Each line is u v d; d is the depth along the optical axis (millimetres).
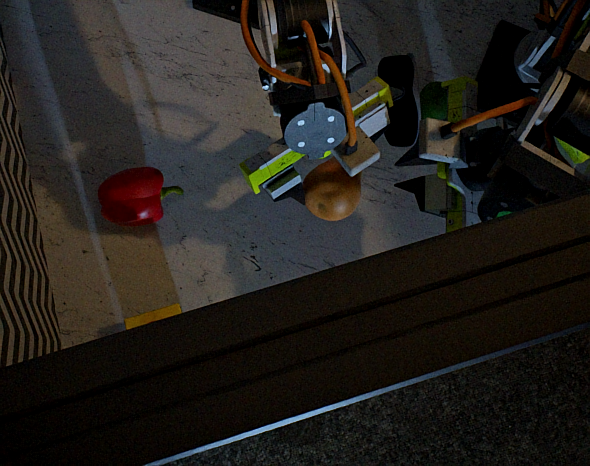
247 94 1086
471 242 253
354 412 1562
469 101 812
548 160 664
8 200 874
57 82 1097
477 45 1111
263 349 249
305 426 1554
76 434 233
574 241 254
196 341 242
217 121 1071
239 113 1075
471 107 812
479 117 676
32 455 230
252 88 1089
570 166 675
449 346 241
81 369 239
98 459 229
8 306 752
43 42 1122
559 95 652
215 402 235
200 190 1032
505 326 243
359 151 748
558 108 682
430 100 1024
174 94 1087
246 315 245
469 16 1129
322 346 249
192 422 233
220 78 1096
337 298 247
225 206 1023
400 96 1042
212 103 1081
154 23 1132
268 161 817
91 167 1047
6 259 793
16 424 242
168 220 1017
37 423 242
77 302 977
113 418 242
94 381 238
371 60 1104
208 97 1085
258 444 1542
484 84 1070
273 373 239
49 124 1072
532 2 1137
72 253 1002
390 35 1119
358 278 249
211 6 1125
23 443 240
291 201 1025
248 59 1107
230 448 1540
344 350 242
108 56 1112
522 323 243
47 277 976
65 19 1137
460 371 1590
